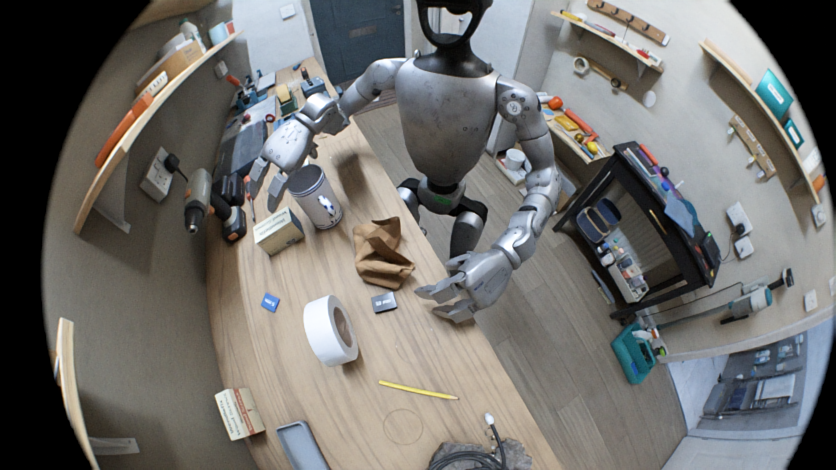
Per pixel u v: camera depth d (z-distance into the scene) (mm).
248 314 421
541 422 1089
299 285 453
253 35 618
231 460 245
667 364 1188
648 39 399
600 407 1108
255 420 324
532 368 1203
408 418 374
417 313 445
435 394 386
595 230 1193
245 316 419
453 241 782
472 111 357
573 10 582
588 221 1210
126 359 122
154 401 149
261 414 347
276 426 342
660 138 704
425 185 661
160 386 179
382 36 1601
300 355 402
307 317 319
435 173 555
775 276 283
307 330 309
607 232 1167
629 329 1207
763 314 368
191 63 195
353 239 496
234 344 394
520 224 384
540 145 380
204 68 445
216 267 455
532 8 607
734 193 437
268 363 389
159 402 160
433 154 489
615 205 1137
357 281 462
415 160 541
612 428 1050
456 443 323
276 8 538
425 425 371
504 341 1255
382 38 1627
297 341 411
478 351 424
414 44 1840
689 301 858
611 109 867
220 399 288
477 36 1010
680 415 1023
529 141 382
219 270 453
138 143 178
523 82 1106
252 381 370
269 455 314
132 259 190
